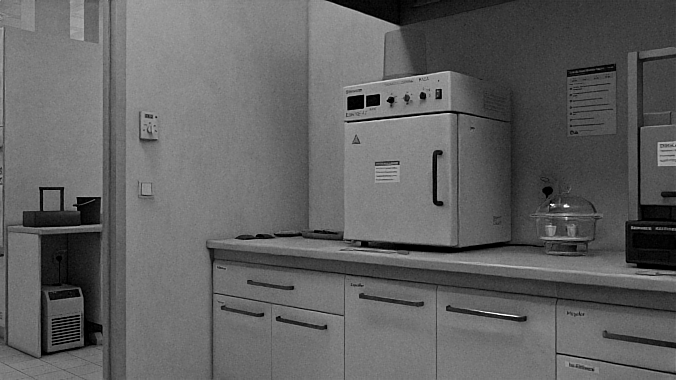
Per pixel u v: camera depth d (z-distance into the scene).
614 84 2.507
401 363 2.340
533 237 2.739
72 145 4.880
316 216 3.636
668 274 1.738
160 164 2.916
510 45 2.816
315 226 3.641
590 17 2.575
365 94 2.645
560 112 2.659
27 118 4.620
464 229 2.439
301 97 3.638
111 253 2.765
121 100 2.762
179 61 2.998
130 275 2.795
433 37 3.094
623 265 1.994
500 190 2.676
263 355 2.868
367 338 2.451
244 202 3.305
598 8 2.553
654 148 1.891
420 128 2.455
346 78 3.482
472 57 2.947
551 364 1.949
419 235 2.457
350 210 2.700
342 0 2.870
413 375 2.303
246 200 3.315
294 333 2.730
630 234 1.928
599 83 2.547
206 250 3.115
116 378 2.737
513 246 2.712
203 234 3.101
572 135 2.622
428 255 2.326
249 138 3.333
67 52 4.852
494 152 2.635
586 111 2.583
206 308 3.113
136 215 2.819
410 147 2.487
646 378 1.762
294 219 3.589
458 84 2.408
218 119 3.176
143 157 2.848
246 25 3.321
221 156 3.189
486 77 2.897
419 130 2.458
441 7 3.049
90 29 5.783
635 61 1.923
